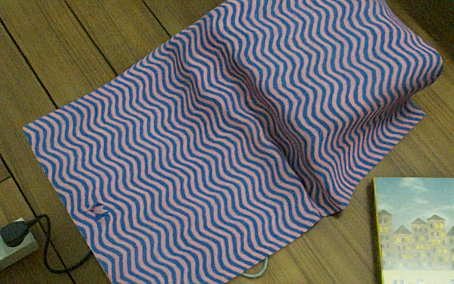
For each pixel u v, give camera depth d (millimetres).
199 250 949
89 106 1050
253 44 993
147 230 961
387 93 951
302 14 1002
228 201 982
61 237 1407
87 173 992
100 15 1654
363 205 985
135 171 1002
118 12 1659
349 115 942
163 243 953
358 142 1001
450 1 1680
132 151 1016
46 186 1456
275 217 974
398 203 962
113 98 1056
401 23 1008
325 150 948
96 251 952
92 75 1579
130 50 1610
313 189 984
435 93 1068
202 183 997
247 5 1018
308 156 945
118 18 1651
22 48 1611
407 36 976
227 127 1010
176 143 1025
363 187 997
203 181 998
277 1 1015
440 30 1642
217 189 992
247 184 994
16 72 1581
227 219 969
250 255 946
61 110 1047
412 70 952
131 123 1036
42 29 1635
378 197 965
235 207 977
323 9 1001
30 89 1562
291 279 936
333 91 949
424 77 966
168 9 1664
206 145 1018
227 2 1028
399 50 960
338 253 953
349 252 954
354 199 989
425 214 955
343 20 990
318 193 981
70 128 1035
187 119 1039
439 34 1636
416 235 941
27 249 1370
